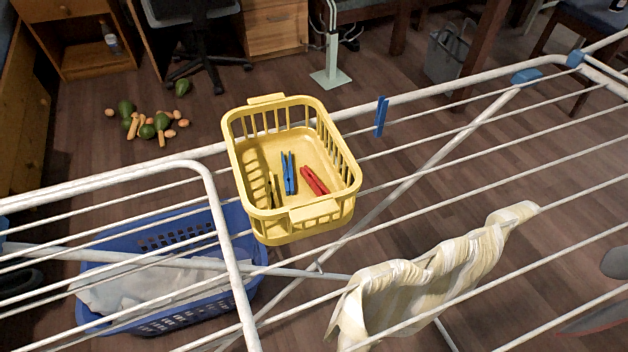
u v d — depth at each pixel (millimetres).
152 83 2133
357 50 2378
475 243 398
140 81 2145
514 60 2321
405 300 484
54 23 2172
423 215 1500
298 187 441
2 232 401
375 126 525
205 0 1674
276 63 2291
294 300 1254
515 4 2882
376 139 1814
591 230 1456
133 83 2131
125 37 2091
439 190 1591
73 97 2034
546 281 1308
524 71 640
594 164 1702
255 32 2119
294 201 426
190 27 2169
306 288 1283
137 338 1169
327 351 1144
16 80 1644
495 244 401
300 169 448
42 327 1193
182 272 1250
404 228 1456
